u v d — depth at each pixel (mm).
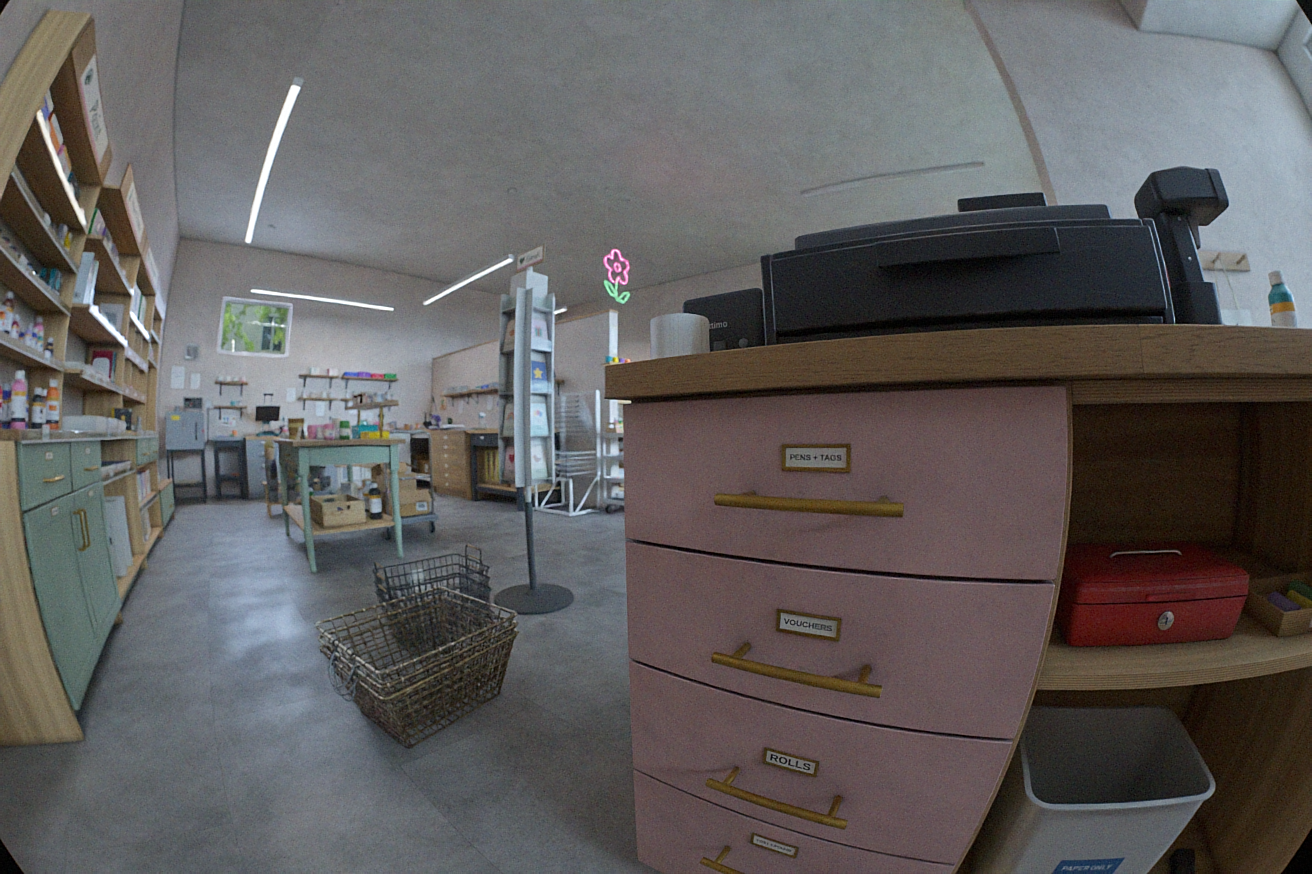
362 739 823
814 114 2986
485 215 4798
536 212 4864
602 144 3561
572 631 1673
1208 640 178
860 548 355
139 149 1195
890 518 340
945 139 2950
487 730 977
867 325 371
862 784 329
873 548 348
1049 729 383
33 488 354
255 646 1115
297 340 4986
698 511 454
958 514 305
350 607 1661
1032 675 249
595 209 4893
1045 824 229
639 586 501
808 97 2775
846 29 1976
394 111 2639
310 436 2404
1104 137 1100
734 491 430
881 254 318
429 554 2661
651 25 2120
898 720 318
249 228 2502
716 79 2668
